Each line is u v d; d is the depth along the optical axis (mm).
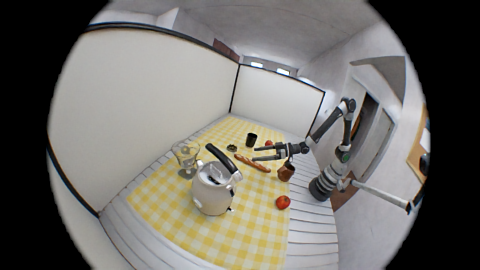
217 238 297
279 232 345
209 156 662
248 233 333
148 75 301
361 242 219
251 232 338
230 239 303
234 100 1371
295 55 2836
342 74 1027
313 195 526
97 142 168
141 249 157
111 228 138
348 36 564
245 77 1193
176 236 259
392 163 234
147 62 262
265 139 1016
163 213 313
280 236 329
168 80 417
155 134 469
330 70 1411
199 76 625
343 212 609
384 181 280
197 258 216
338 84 1171
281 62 4456
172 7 717
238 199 461
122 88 215
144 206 299
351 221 456
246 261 236
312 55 2201
